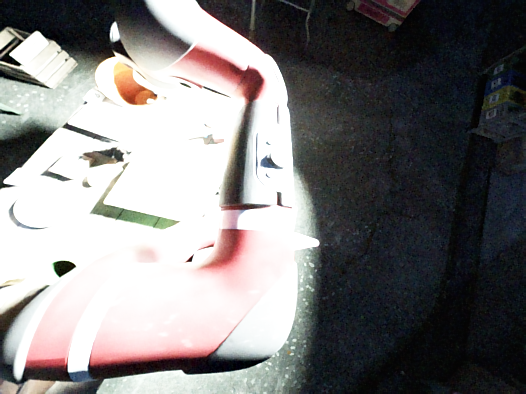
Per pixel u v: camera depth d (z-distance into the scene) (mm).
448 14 2516
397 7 2013
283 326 149
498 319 1643
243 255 160
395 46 2220
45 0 1666
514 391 1252
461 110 2149
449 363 1498
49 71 1423
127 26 173
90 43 1640
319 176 1689
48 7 1655
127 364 121
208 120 835
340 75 1992
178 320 132
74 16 1674
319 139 1776
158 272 165
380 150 1853
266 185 180
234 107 892
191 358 128
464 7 2608
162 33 176
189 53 199
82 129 764
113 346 120
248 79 237
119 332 123
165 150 797
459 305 1621
